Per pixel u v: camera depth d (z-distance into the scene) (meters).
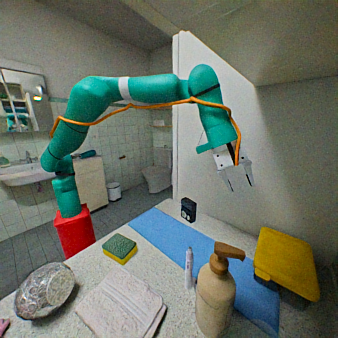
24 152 1.628
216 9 0.127
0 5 1.323
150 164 3.196
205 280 0.258
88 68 1.948
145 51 2.559
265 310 0.309
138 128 2.759
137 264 0.421
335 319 0.303
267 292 0.335
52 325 0.296
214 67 0.482
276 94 0.396
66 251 0.734
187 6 0.123
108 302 0.311
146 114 2.840
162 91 0.369
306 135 0.377
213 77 0.334
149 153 3.107
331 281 0.374
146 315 0.292
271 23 0.145
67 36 1.721
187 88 0.405
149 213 0.635
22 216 1.722
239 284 0.360
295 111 0.380
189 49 0.522
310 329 0.289
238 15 0.134
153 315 0.292
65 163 0.647
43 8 1.530
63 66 1.746
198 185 0.642
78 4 1.523
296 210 0.430
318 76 0.324
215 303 0.239
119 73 2.282
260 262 0.354
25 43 1.482
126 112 2.500
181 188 0.714
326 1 0.119
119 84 0.404
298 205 0.424
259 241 0.413
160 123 2.642
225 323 0.256
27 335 0.283
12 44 1.420
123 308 0.302
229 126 0.353
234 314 0.311
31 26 1.490
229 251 0.234
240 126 0.474
